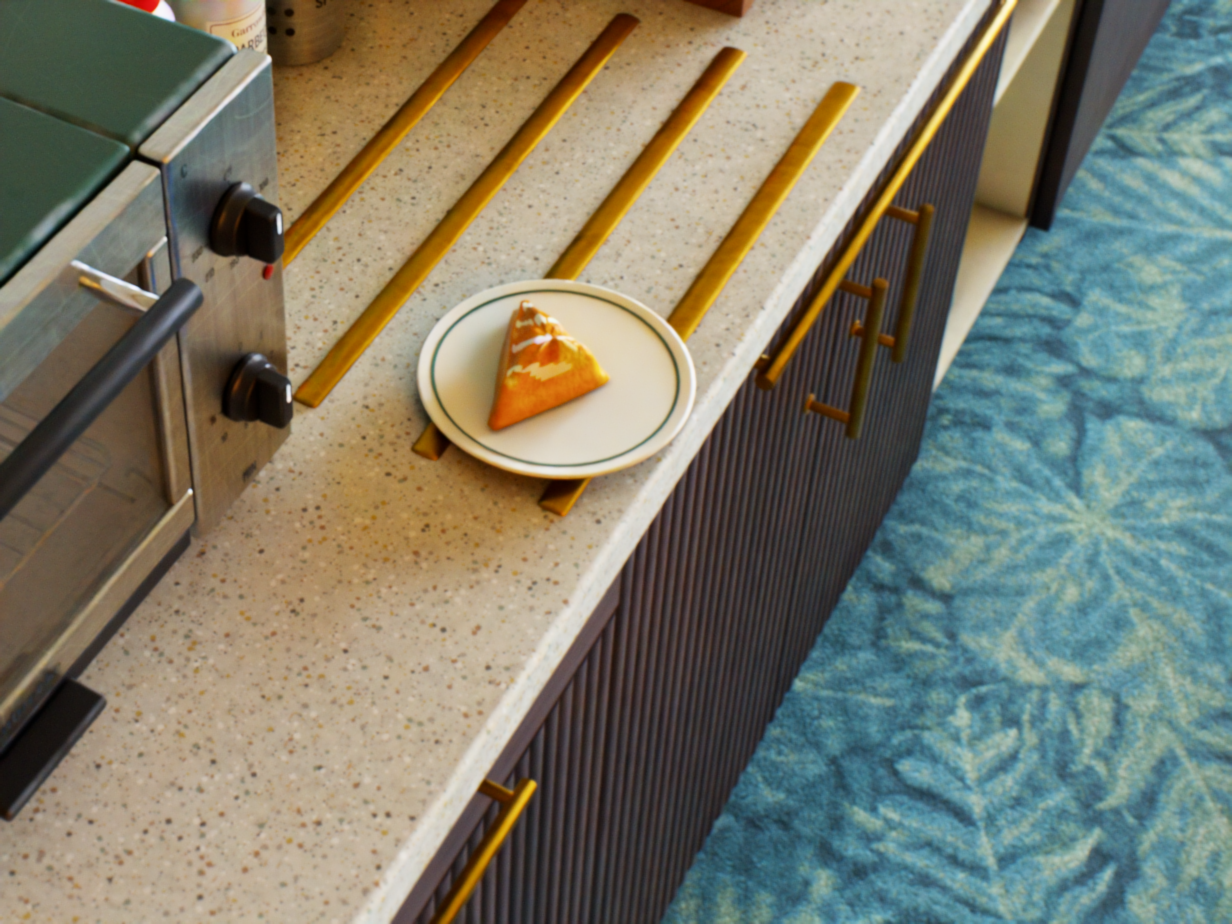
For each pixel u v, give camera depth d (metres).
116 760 1.079
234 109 1.015
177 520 1.106
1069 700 2.151
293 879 1.022
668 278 1.316
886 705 2.160
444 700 1.093
